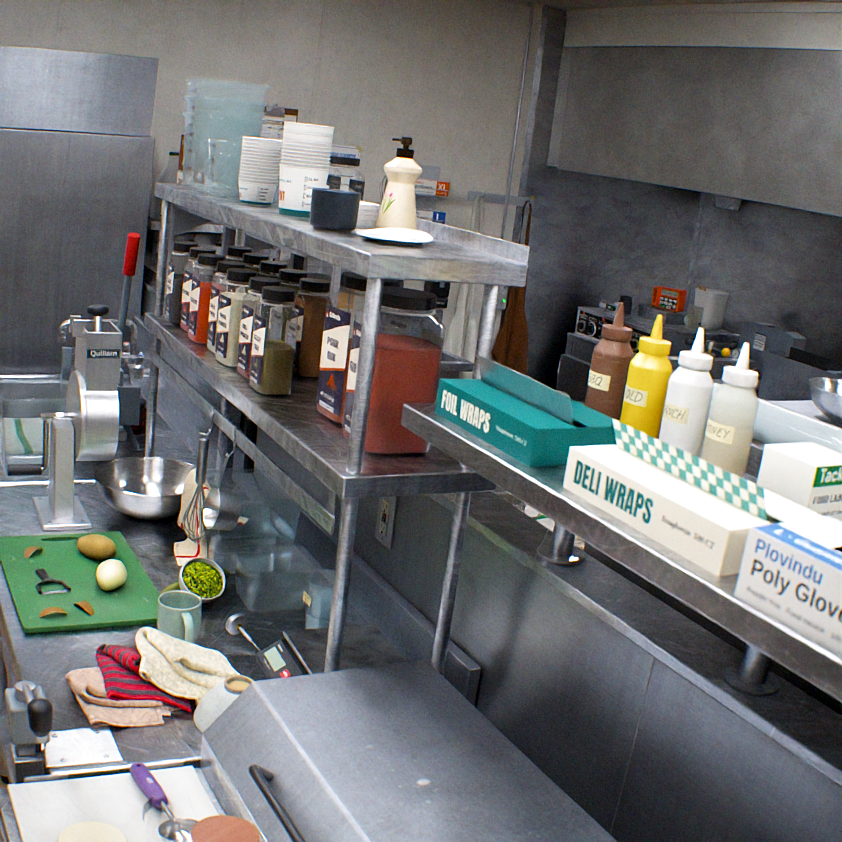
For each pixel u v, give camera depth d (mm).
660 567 1044
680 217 5964
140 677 1717
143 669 1688
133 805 1420
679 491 1096
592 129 5086
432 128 5071
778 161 4018
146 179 3784
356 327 1723
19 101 3480
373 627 1987
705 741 1319
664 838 1381
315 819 1289
